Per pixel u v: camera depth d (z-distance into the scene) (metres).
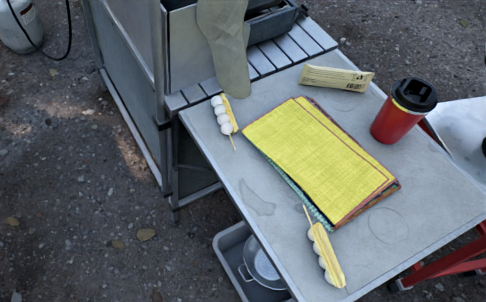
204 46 0.834
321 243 0.682
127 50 1.261
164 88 0.897
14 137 1.812
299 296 0.662
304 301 0.658
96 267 1.471
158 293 1.416
